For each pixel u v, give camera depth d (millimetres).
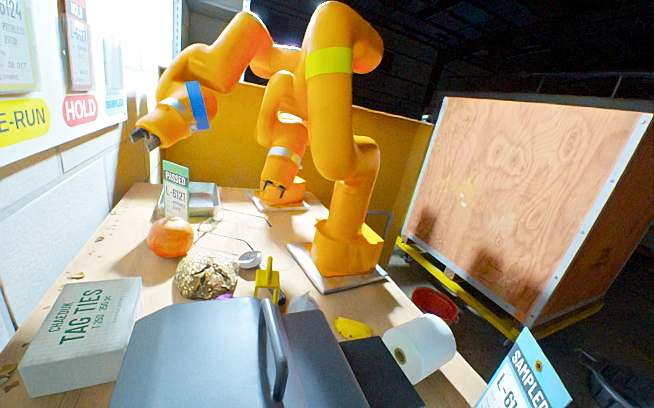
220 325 231
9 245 323
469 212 1850
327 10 359
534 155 1476
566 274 1368
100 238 508
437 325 367
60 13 377
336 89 372
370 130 1326
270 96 526
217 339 218
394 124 1365
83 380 264
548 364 219
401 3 13905
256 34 556
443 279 2010
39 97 345
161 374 181
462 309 2004
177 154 1040
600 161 1209
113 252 484
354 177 459
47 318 281
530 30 13326
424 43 18384
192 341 211
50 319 281
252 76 15272
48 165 403
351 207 511
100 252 476
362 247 531
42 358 241
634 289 2948
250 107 1072
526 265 1505
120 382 182
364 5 14692
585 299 1789
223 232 635
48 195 406
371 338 341
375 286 548
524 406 231
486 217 1735
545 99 6006
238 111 1061
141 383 177
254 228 684
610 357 1770
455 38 16906
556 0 11163
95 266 440
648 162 1245
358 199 506
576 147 1296
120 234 542
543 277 1423
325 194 1379
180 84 505
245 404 175
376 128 1334
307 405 198
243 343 219
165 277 452
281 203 842
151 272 456
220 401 173
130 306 322
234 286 453
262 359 209
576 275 1456
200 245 564
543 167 1434
